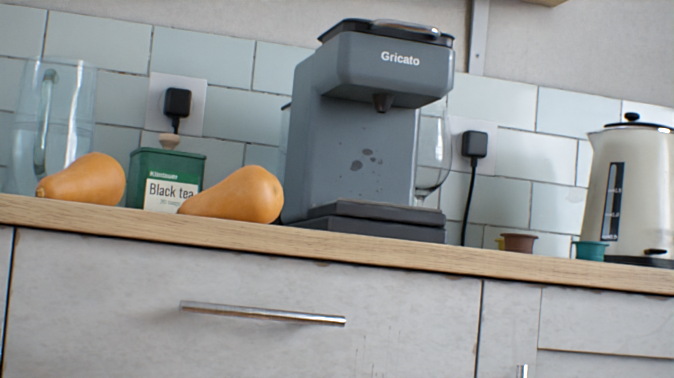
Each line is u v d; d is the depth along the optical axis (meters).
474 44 1.911
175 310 1.261
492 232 1.894
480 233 1.887
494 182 1.902
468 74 1.905
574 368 1.397
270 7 1.829
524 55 1.945
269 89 1.809
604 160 1.726
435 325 1.343
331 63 1.492
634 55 2.006
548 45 1.960
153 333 1.252
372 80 1.475
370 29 1.472
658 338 1.424
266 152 1.799
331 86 1.511
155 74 1.760
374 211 1.441
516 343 1.369
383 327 1.325
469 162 1.891
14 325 1.212
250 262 1.289
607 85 1.986
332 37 1.516
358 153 1.568
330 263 1.314
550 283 1.400
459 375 1.346
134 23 1.758
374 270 1.328
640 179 1.689
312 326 1.302
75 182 1.323
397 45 1.483
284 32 1.832
